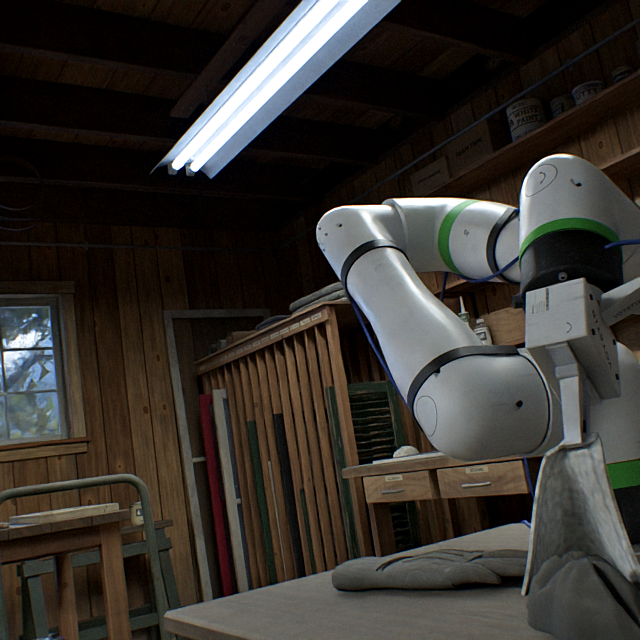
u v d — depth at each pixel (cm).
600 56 315.3
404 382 92.2
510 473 241.8
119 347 468.5
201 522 458.4
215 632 76.7
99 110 354.4
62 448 433.5
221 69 310.5
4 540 236.4
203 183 447.9
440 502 408.0
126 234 488.9
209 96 382.0
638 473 87.8
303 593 88.0
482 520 381.6
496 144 340.0
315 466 364.0
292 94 287.5
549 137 323.0
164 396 477.2
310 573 372.0
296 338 375.5
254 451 413.6
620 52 307.1
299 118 421.0
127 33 302.1
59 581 313.5
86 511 255.3
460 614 65.3
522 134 327.3
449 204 119.7
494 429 84.0
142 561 444.9
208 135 309.5
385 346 97.7
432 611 68.2
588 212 73.7
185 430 470.8
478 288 376.1
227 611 83.6
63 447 434.0
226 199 526.4
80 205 466.3
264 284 538.3
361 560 87.5
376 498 302.4
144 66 303.0
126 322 474.9
